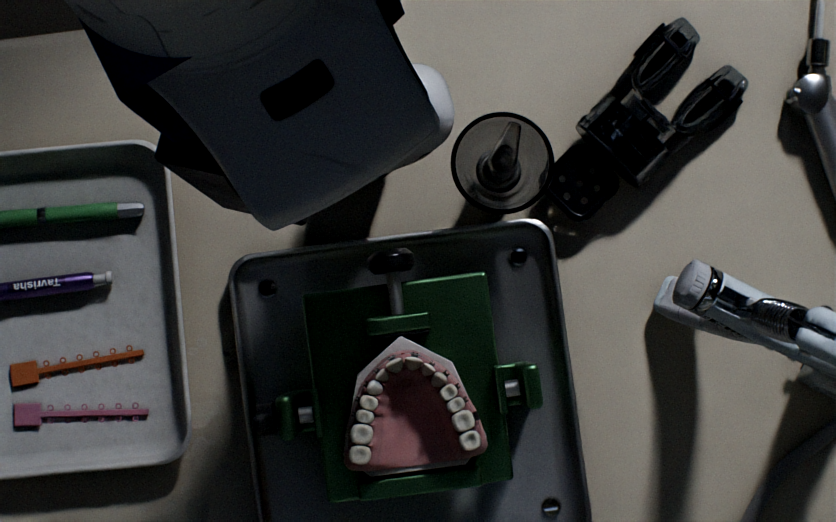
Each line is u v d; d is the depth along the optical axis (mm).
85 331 823
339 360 773
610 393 824
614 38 835
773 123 833
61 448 819
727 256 828
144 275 825
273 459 819
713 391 824
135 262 825
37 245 825
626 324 826
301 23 460
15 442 819
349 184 470
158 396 821
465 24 836
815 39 820
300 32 462
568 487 818
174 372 820
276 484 818
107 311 823
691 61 835
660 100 833
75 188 827
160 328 823
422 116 466
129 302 824
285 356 822
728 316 714
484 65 834
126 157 826
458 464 757
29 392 821
